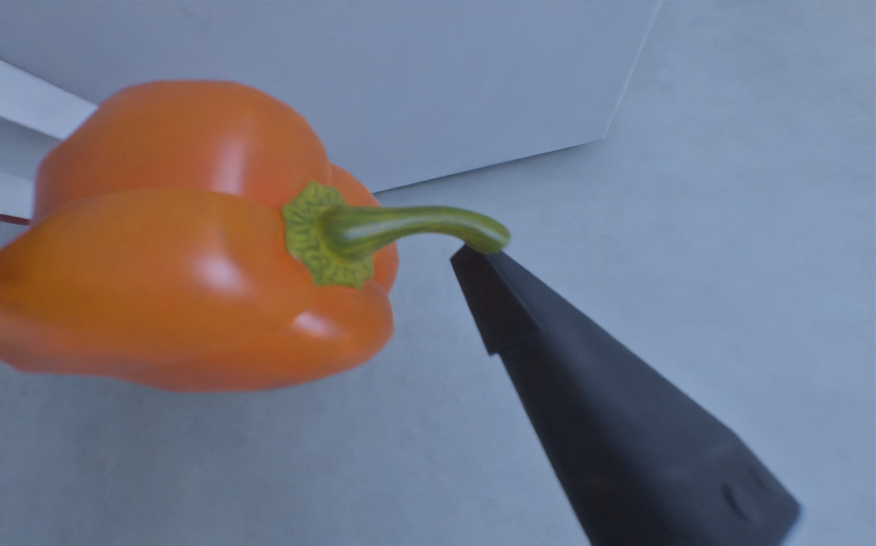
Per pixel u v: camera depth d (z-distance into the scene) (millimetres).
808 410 139
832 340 145
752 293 160
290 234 51
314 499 187
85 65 112
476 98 148
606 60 134
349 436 194
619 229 189
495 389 179
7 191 116
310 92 134
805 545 126
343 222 57
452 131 170
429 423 183
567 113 165
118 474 233
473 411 178
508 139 183
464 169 212
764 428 141
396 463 181
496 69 132
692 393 153
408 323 208
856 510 126
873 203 158
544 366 56
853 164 166
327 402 205
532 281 70
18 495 254
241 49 112
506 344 63
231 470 208
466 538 159
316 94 136
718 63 207
